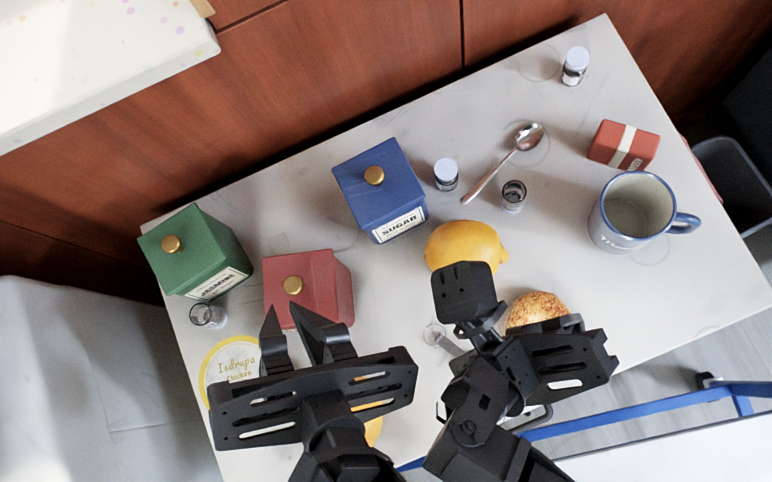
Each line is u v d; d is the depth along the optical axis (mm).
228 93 656
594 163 736
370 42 675
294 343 741
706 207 707
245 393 408
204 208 795
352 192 660
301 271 650
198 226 677
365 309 738
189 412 920
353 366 417
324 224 768
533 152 749
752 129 1293
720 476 769
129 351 830
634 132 677
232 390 402
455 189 753
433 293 494
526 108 762
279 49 622
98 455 672
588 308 702
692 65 1184
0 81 553
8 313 649
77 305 759
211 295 739
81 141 631
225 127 716
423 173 763
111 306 836
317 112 770
